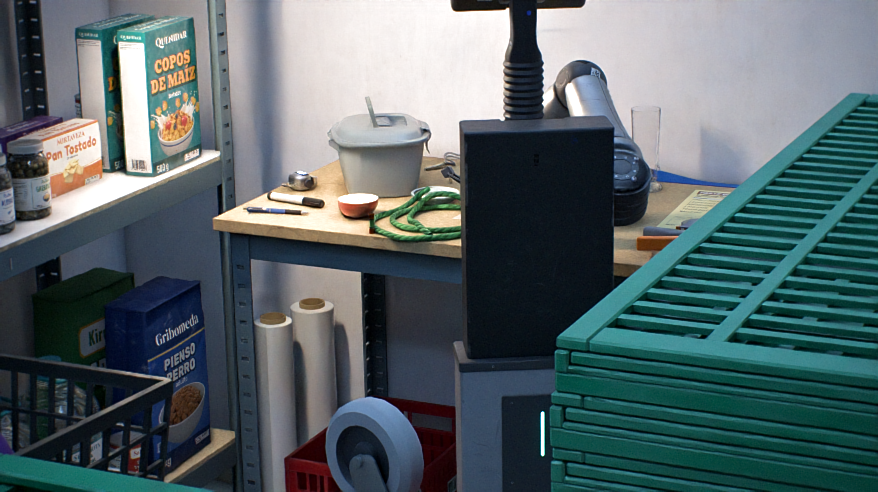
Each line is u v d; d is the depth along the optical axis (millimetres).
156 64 3748
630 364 879
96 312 3958
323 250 3680
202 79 4390
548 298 2980
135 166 3789
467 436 3017
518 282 2969
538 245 2955
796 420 852
